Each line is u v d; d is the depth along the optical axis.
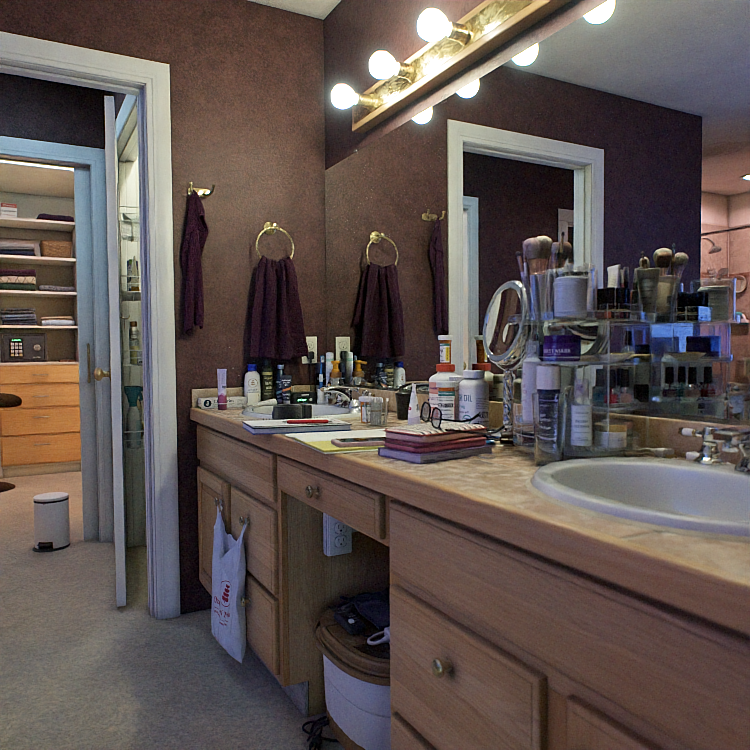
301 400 2.669
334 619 1.732
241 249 2.642
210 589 2.413
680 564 0.662
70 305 5.978
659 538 0.754
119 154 3.300
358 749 1.546
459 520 0.992
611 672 0.762
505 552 0.929
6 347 5.427
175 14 2.492
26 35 2.257
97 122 3.491
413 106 2.175
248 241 2.655
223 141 2.594
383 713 1.498
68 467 5.668
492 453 1.378
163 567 2.522
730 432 0.993
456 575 1.032
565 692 0.855
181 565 2.566
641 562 0.701
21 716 1.858
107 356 3.537
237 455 2.066
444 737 1.074
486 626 0.973
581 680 0.807
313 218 2.788
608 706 0.792
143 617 2.545
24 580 2.971
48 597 2.762
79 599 2.736
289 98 2.720
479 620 0.986
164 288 2.490
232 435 2.052
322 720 1.825
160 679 2.061
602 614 0.772
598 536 0.758
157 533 2.510
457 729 1.040
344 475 1.343
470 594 1.000
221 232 2.601
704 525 0.763
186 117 2.523
